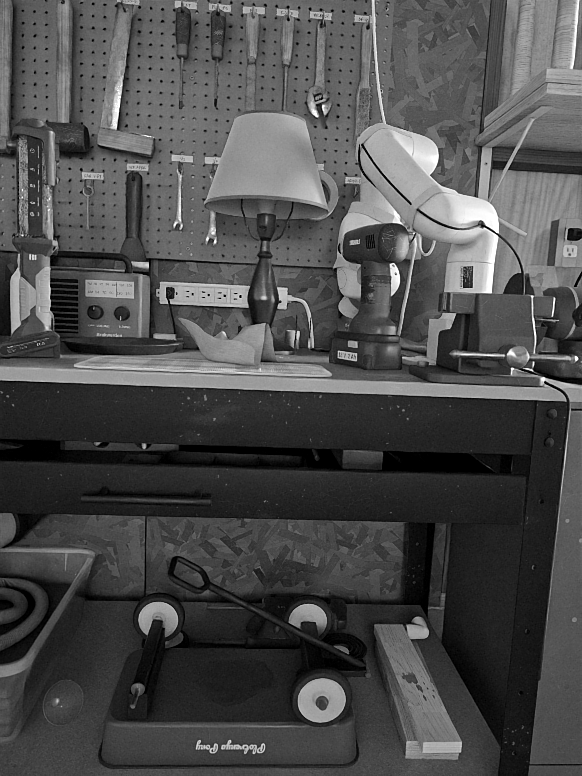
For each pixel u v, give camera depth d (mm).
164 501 780
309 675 935
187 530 1529
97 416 830
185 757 955
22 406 822
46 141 877
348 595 1580
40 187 885
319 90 1335
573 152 1461
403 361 1111
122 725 947
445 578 1590
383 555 1570
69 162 1370
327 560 1563
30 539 1508
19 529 1360
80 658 1230
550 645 1144
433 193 943
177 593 1550
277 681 1072
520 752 938
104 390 825
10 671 1033
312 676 934
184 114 1371
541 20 1495
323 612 1177
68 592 1193
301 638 1136
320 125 1392
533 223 1562
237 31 1354
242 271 1450
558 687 1157
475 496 851
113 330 1251
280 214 1321
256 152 1100
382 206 1174
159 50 1349
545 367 1378
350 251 1012
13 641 1101
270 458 1004
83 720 1050
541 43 1503
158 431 838
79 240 1394
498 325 777
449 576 1566
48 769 938
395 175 993
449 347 882
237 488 828
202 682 1059
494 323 777
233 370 844
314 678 935
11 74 1300
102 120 1325
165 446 1153
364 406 851
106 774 933
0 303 1426
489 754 1014
